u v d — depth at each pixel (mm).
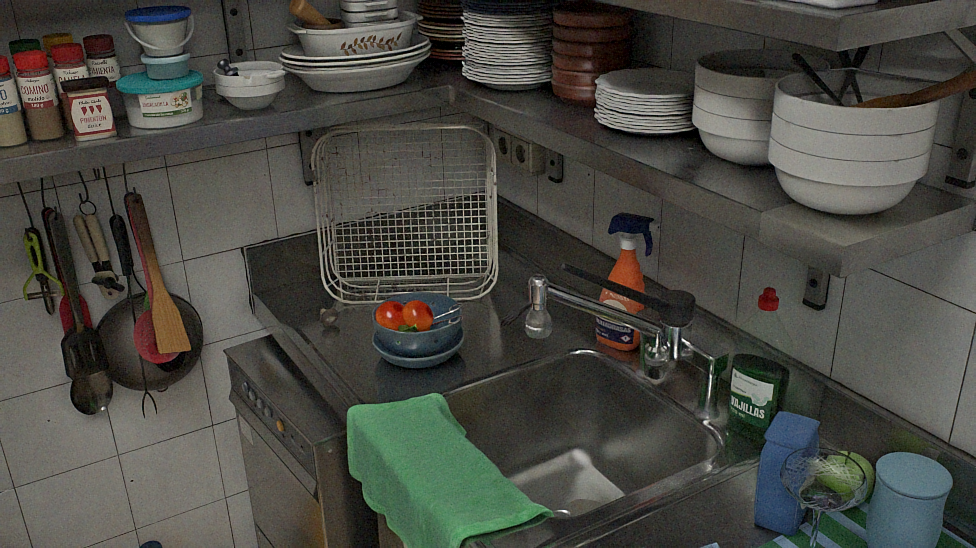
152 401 1991
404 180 2117
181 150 1549
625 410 1724
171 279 1915
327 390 1688
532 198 2086
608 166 1392
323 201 2031
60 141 1489
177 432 2049
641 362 1665
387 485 1481
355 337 1832
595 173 1855
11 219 1714
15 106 1452
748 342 1567
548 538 1298
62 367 1863
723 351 1504
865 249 1069
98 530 2035
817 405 1465
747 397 1471
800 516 1272
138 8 1561
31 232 1692
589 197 1893
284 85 1643
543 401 1778
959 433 1270
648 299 1490
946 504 1296
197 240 1914
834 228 1092
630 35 1565
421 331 1744
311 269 2059
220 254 1951
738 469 1417
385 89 1744
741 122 1236
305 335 1842
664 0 1115
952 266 1218
